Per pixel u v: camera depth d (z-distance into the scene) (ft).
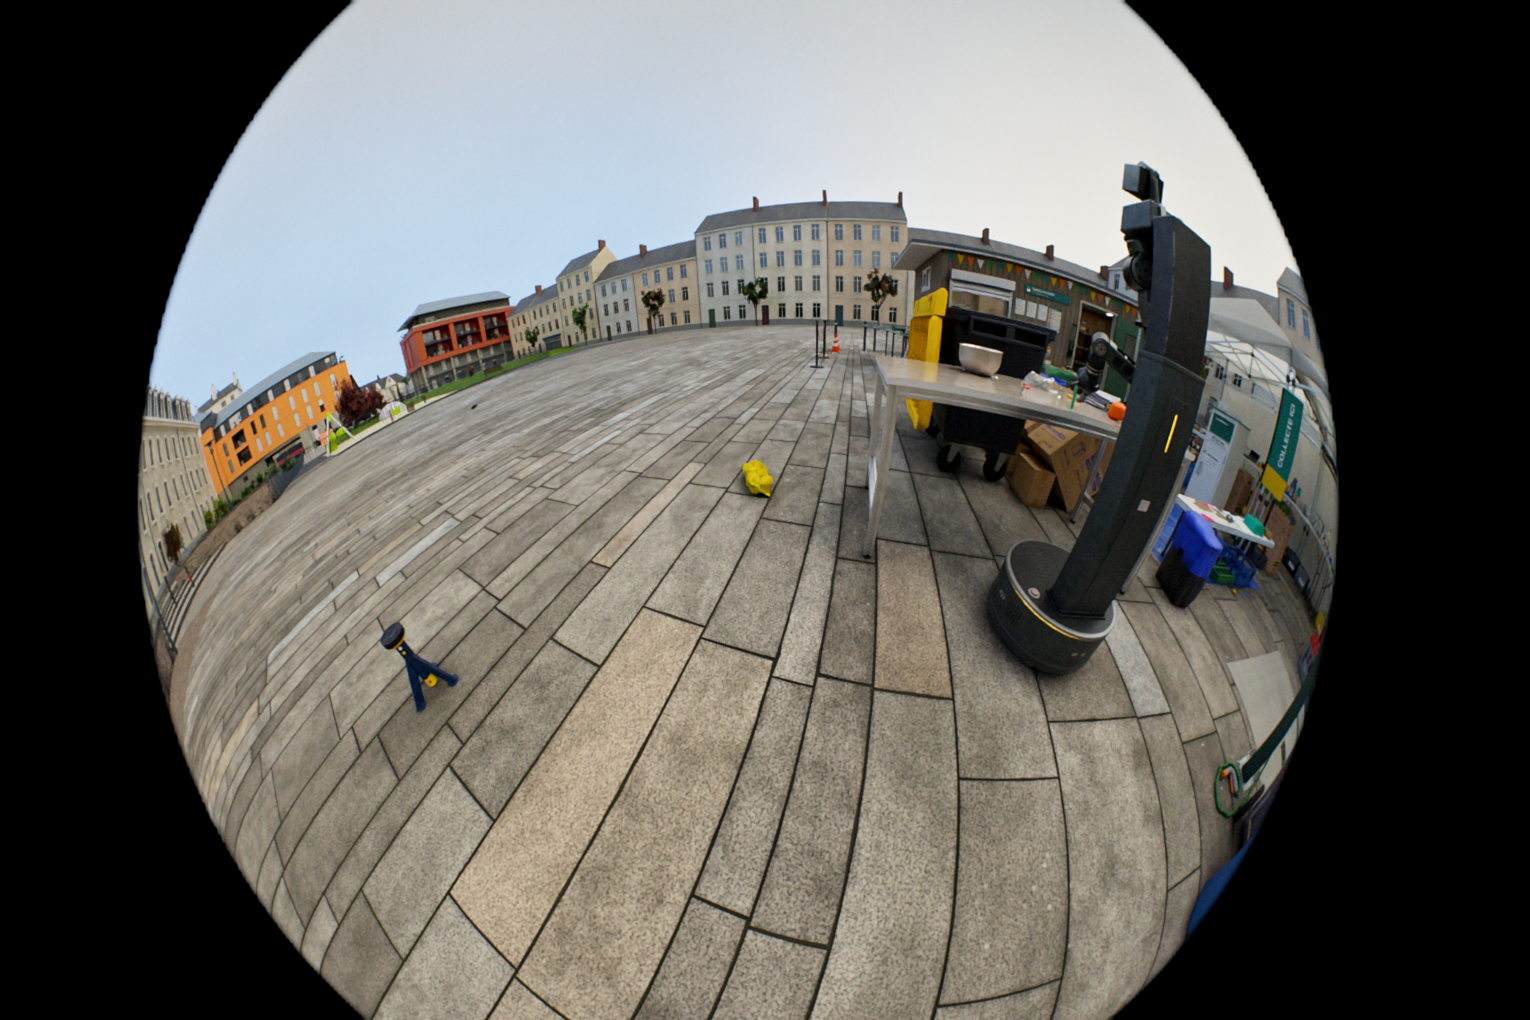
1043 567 2.907
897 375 3.431
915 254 15.909
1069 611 2.236
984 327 4.728
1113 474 1.699
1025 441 6.418
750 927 1.279
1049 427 5.168
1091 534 1.977
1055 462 4.773
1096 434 2.440
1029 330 4.081
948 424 6.118
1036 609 2.457
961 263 13.200
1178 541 2.365
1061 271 10.236
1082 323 15.398
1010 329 4.273
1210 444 3.127
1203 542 1.706
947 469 6.826
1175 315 0.760
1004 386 3.389
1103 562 1.874
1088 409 2.783
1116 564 1.806
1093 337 1.791
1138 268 1.049
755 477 6.326
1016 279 12.111
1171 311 0.774
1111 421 2.377
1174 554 2.443
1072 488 4.781
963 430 5.969
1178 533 2.388
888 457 3.817
